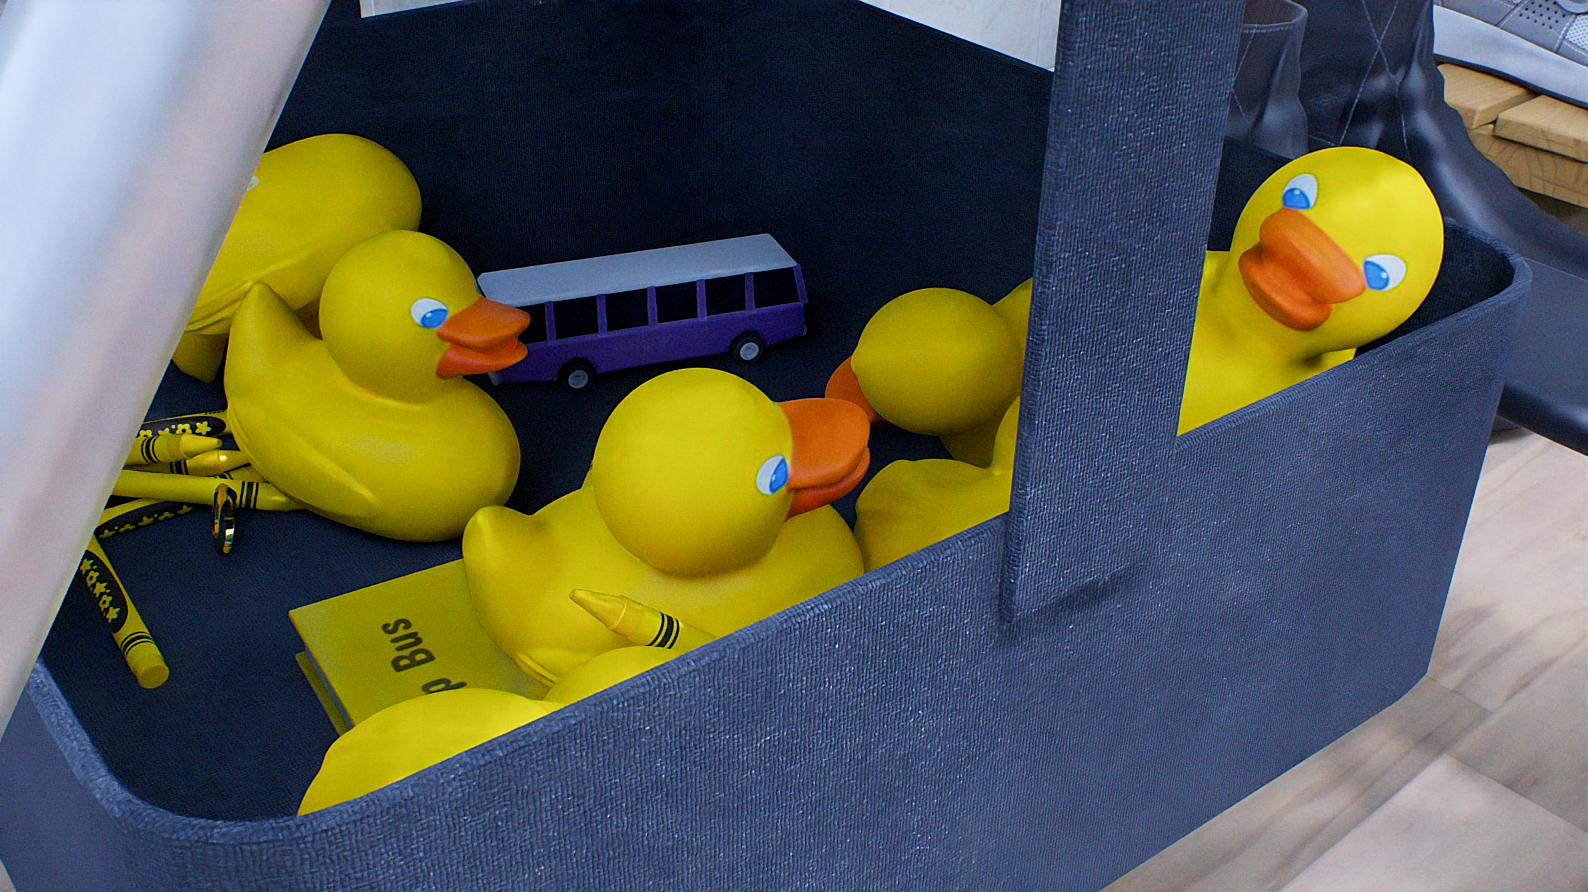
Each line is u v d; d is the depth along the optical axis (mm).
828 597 273
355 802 230
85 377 132
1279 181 358
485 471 470
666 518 348
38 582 138
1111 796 359
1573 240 997
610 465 352
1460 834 639
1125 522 310
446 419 467
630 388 570
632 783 260
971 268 566
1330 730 416
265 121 135
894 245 596
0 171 127
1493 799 657
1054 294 268
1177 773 374
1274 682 385
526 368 555
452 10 562
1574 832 641
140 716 418
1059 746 337
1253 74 925
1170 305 290
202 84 128
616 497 352
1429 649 436
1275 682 385
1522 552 808
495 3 571
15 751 286
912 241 588
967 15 986
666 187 650
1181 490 325
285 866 227
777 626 267
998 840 337
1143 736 357
